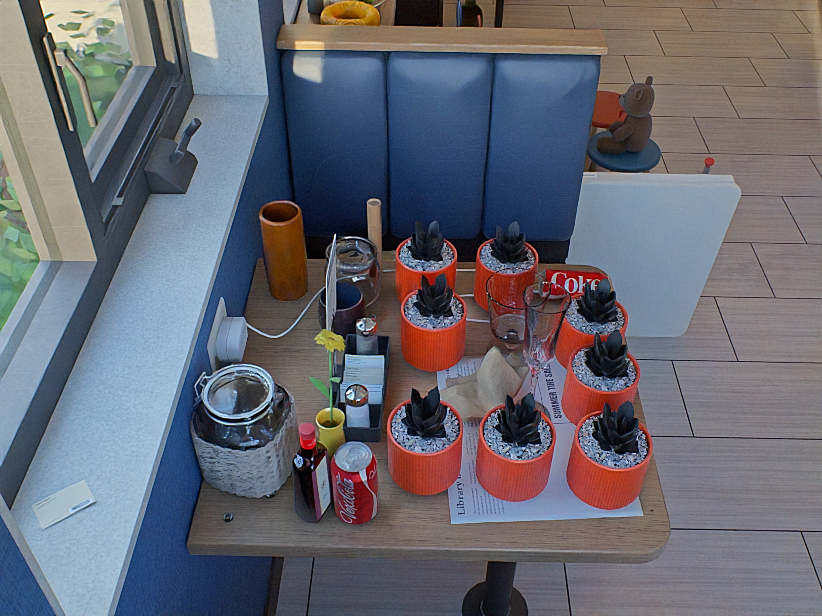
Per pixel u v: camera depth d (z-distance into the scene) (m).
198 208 1.420
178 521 1.134
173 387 1.117
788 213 3.046
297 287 1.516
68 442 1.046
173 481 1.107
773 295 2.707
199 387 1.230
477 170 1.953
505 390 1.323
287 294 1.519
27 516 0.966
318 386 1.160
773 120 3.548
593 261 2.306
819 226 2.989
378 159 1.939
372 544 1.160
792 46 4.089
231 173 1.500
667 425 2.299
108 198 1.314
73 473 1.012
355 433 1.279
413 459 1.158
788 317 2.630
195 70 1.681
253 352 1.435
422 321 1.344
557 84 1.797
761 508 2.101
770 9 4.421
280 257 1.461
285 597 1.910
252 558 1.652
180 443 1.137
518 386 1.352
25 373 1.056
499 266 1.459
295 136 1.902
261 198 1.674
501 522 1.189
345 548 1.159
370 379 1.345
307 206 2.024
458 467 1.215
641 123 2.701
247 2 1.586
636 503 1.213
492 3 4.435
